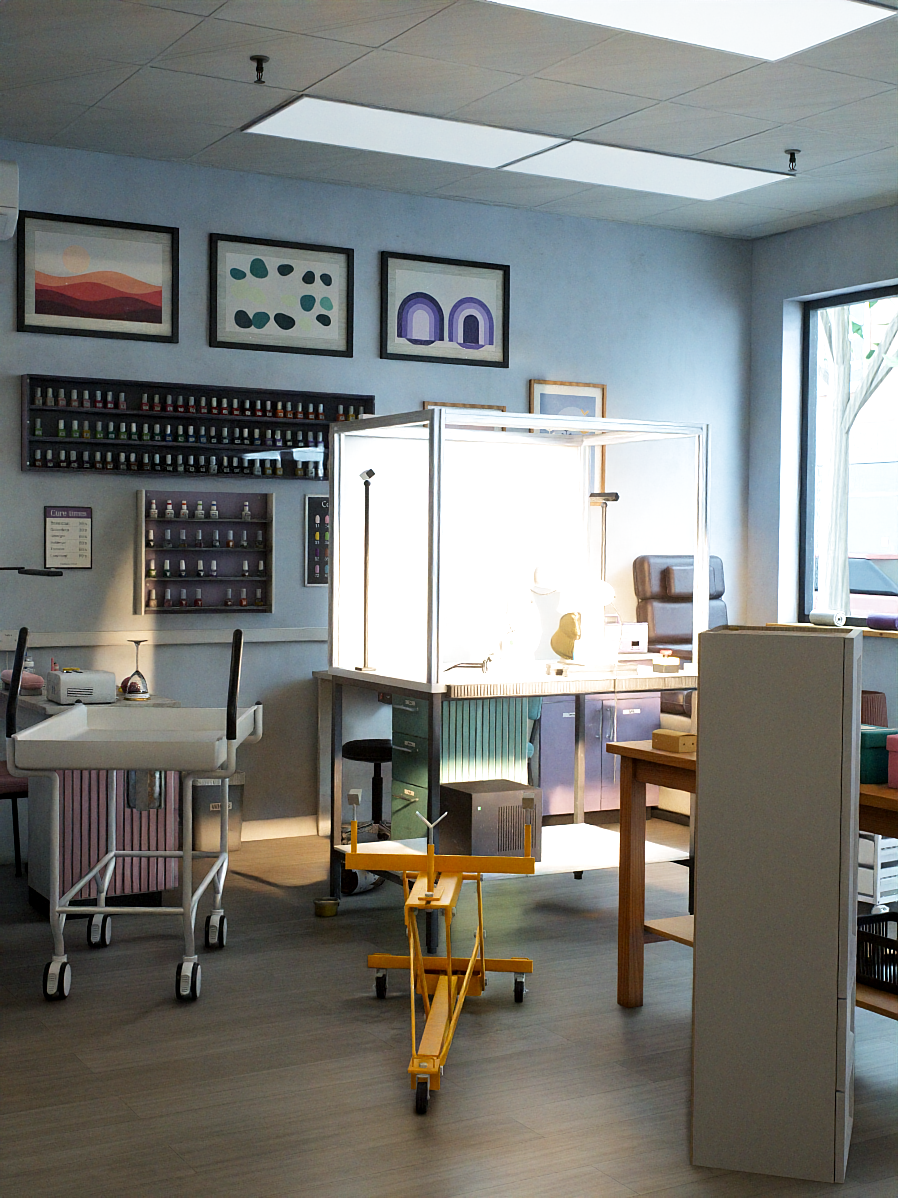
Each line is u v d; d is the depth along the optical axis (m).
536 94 5.797
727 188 7.239
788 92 5.737
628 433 6.054
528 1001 4.672
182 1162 3.433
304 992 4.742
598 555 8.062
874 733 3.874
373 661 5.955
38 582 6.646
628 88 5.710
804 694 3.349
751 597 8.523
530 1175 3.382
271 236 7.117
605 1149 3.532
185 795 4.598
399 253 7.413
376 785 7.000
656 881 6.367
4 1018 4.453
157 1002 4.623
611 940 5.406
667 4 4.793
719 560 8.251
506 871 4.193
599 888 6.226
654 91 5.744
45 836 5.651
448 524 6.091
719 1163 3.431
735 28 5.008
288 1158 3.461
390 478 5.964
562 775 7.461
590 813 7.625
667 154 6.642
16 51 5.350
